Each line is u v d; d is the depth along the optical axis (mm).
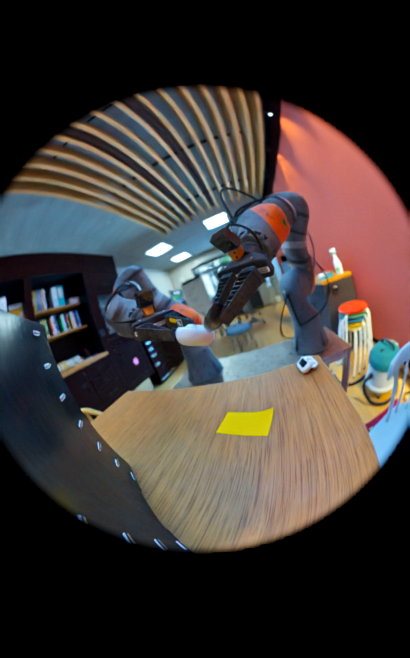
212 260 6530
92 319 1588
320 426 176
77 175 584
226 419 338
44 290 1208
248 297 248
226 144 853
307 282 616
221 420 341
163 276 6467
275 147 763
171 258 5475
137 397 624
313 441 155
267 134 591
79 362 1467
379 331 645
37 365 117
